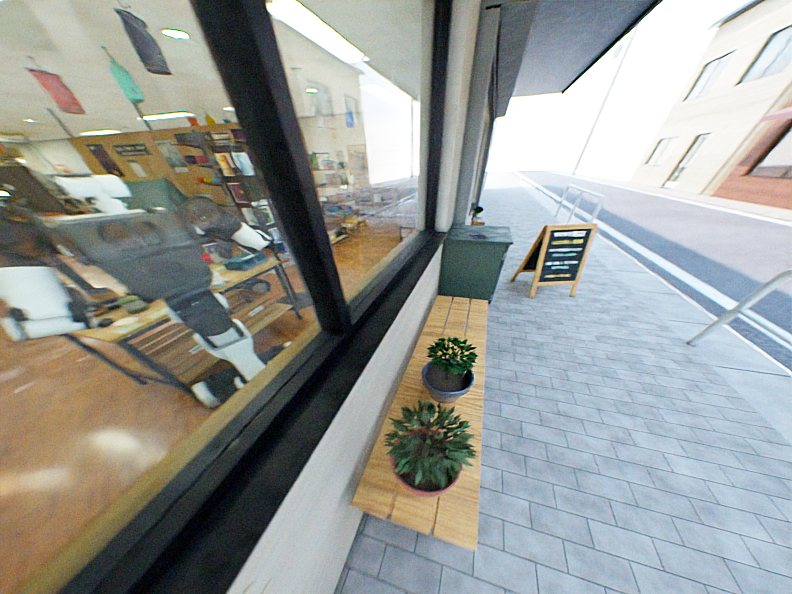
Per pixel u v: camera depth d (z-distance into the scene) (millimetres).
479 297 1817
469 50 1124
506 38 1441
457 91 1096
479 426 827
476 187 5039
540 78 3239
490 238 1534
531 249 2332
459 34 977
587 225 2079
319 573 617
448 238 1561
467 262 1638
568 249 2183
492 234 1614
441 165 1318
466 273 1700
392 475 705
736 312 1511
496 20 1171
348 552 862
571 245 2166
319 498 521
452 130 1199
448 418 501
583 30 2036
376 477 702
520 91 3840
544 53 2462
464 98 1262
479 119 1442
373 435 864
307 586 557
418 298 1165
